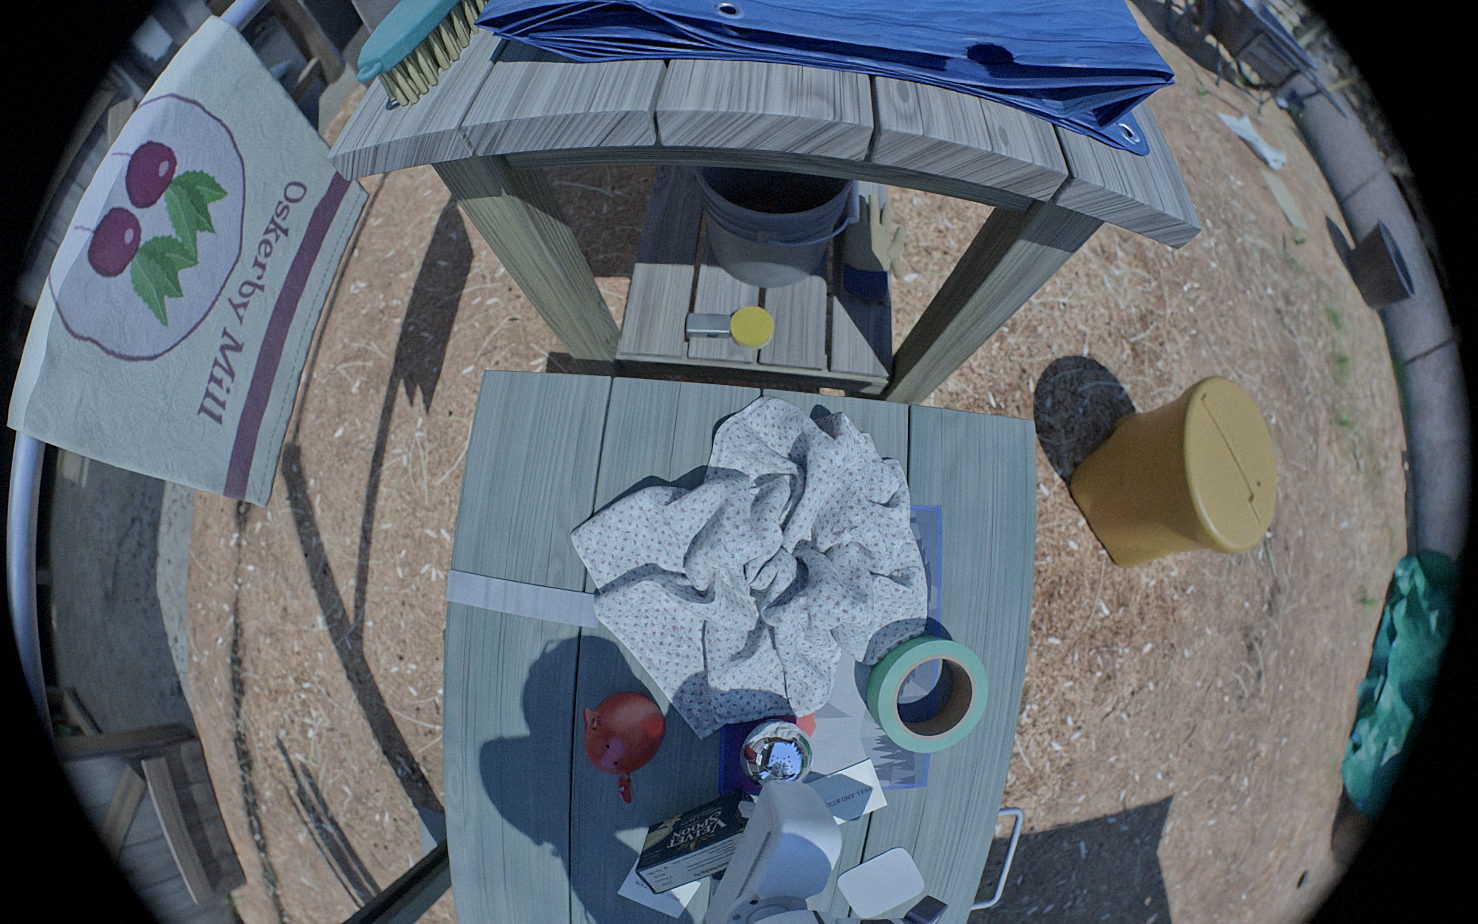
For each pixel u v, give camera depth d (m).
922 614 0.484
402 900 0.639
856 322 0.910
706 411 0.535
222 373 0.383
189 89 0.208
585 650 0.490
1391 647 0.803
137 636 1.003
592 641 0.492
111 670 0.958
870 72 0.291
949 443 0.527
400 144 0.299
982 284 0.529
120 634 0.997
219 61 0.227
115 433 0.237
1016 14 0.257
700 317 0.883
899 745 0.423
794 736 0.412
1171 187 0.282
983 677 0.434
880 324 0.909
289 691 1.004
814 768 0.464
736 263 0.864
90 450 0.204
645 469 0.525
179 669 0.992
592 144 0.320
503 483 0.523
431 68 0.294
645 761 0.407
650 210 0.962
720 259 0.901
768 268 0.848
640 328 0.911
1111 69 0.233
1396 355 1.180
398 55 0.248
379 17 0.423
